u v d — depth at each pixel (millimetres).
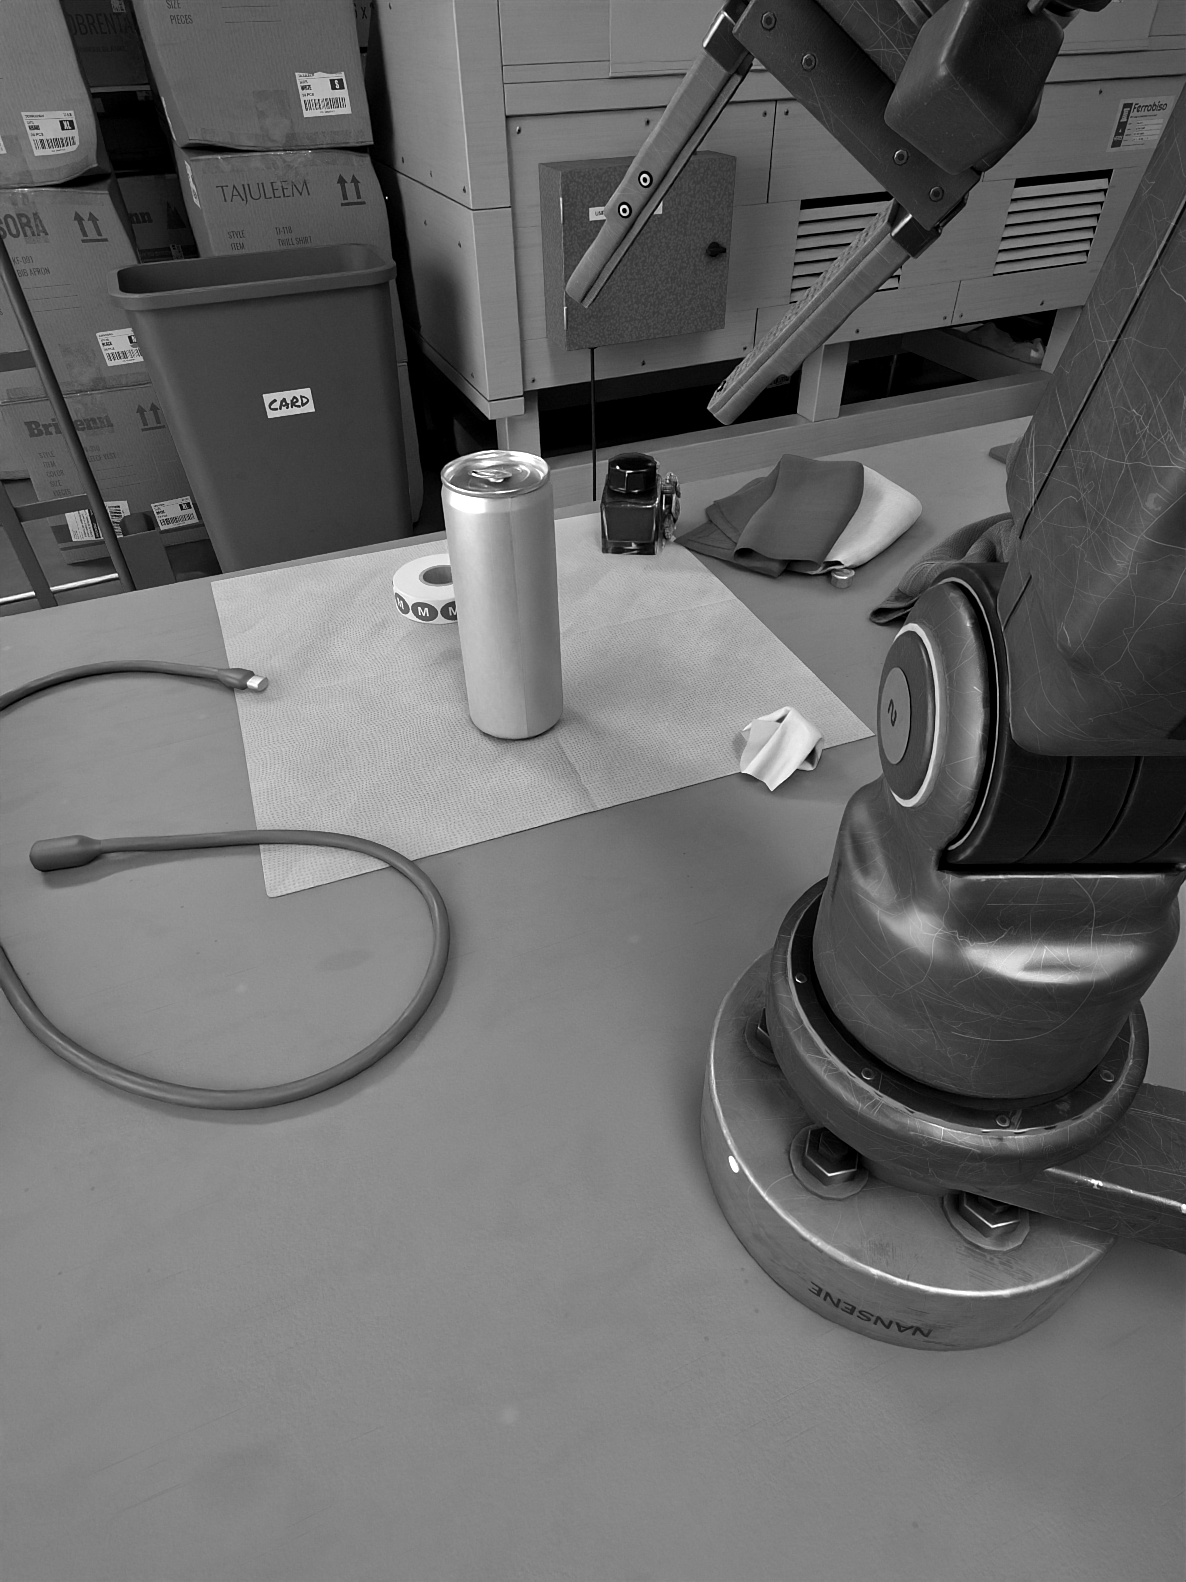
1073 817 195
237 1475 279
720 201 1767
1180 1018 397
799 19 250
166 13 1739
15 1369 302
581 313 1791
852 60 254
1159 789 190
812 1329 307
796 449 2400
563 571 710
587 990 413
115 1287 321
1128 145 2169
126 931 443
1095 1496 272
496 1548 265
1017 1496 272
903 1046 252
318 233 2043
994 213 2138
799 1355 301
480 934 438
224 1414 291
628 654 620
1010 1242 280
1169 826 196
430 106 1750
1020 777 189
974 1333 289
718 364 2947
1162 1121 265
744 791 513
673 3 1625
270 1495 275
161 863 478
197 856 481
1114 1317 308
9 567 2458
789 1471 278
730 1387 295
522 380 1926
